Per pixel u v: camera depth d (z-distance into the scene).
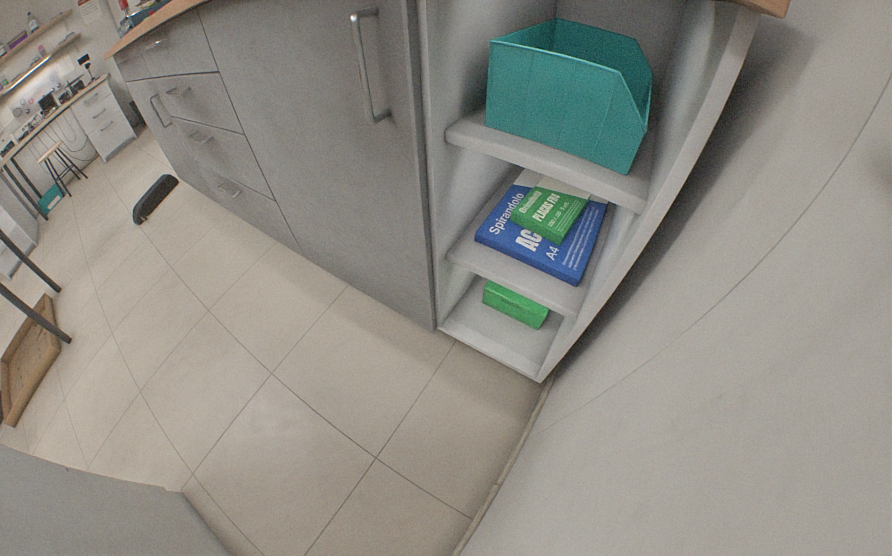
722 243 0.183
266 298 0.996
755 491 0.067
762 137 0.146
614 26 0.494
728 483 0.083
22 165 1.317
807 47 0.081
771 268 0.114
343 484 0.676
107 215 1.401
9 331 0.888
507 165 0.711
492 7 0.339
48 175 1.643
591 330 0.592
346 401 0.800
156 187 1.336
